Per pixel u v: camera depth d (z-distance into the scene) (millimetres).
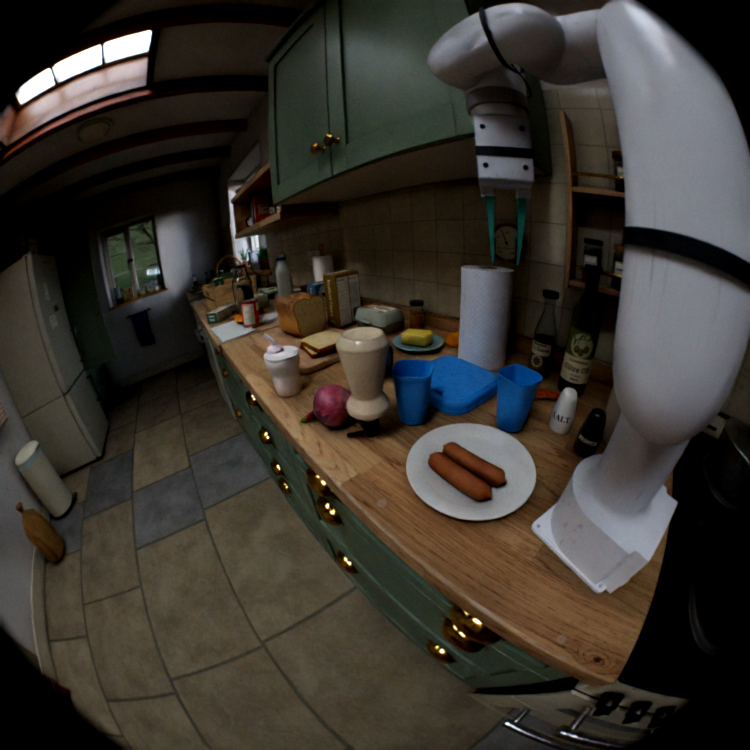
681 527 182
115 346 2481
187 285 2938
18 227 729
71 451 1278
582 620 148
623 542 156
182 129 1223
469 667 368
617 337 110
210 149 1857
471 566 241
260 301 1367
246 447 1761
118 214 1976
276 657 624
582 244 470
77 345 1563
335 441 447
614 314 466
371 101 401
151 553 941
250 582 923
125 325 2513
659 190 55
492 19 83
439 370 591
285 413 525
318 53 403
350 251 1122
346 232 1096
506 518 289
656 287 75
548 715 151
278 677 545
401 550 279
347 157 512
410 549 270
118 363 2561
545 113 369
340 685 542
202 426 1978
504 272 524
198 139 1567
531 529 267
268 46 666
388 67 328
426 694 494
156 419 2066
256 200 1268
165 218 2426
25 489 675
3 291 575
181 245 2702
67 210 1345
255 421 1026
